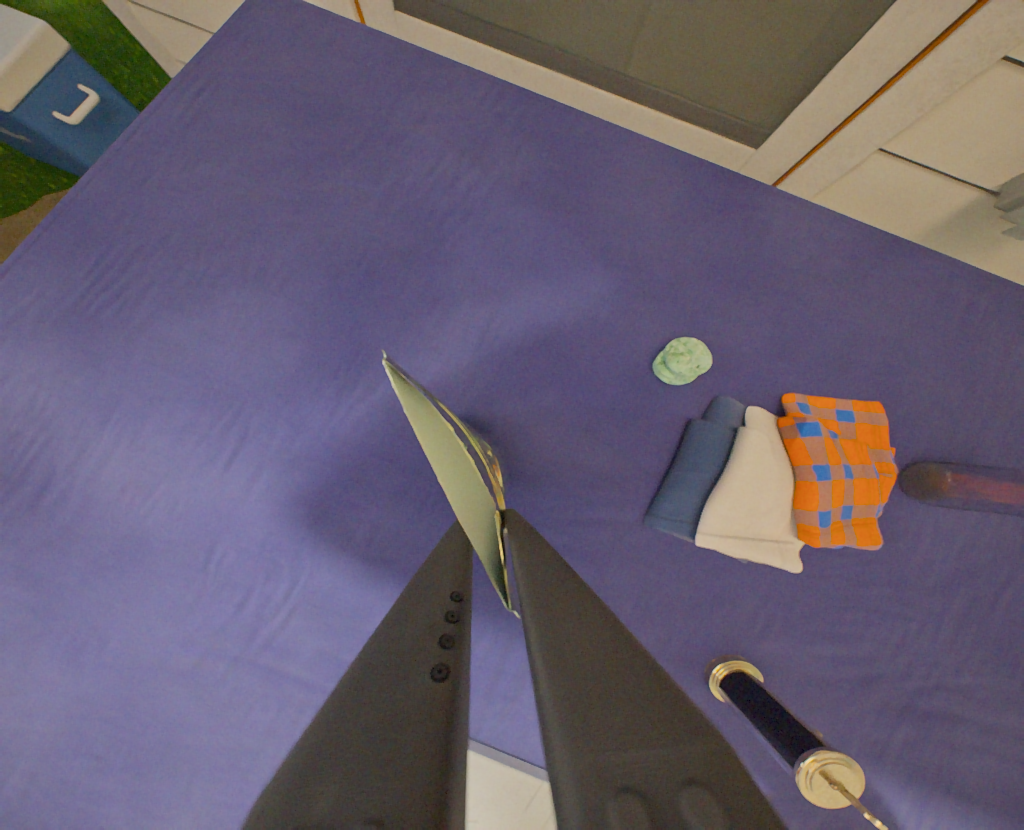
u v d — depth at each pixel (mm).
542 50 518
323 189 354
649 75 491
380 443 333
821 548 335
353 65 367
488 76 370
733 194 366
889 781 318
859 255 363
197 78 361
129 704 307
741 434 300
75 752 303
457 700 51
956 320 360
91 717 306
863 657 328
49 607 313
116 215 346
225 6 638
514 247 354
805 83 436
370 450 332
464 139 363
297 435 332
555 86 552
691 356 321
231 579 319
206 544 321
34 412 327
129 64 1179
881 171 494
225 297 342
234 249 346
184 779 303
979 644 331
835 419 339
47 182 1141
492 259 352
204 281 343
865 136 454
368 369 339
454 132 364
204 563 319
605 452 338
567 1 447
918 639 330
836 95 434
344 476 330
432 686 51
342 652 316
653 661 52
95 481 323
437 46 562
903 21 358
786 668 325
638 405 343
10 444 324
